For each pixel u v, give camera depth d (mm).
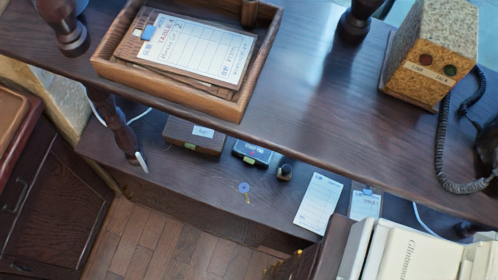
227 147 1012
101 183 1378
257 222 953
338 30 559
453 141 519
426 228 911
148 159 985
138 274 1539
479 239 1689
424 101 524
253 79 479
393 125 519
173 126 973
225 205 960
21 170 847
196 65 497
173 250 1586
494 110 544
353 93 531
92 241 1461
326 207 970
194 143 962
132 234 1594
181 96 480
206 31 516
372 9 487
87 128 1000
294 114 512
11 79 783
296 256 839
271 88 523
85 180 1232
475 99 534
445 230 978
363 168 494
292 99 520
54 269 1178
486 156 488
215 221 1264
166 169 980
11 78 776
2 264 855
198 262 1577
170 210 1391
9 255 881
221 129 503
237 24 546
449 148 514
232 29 521
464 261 458
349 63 547
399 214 985
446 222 986
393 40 557
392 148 507
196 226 1541
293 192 985
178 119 980
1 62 706
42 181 958
